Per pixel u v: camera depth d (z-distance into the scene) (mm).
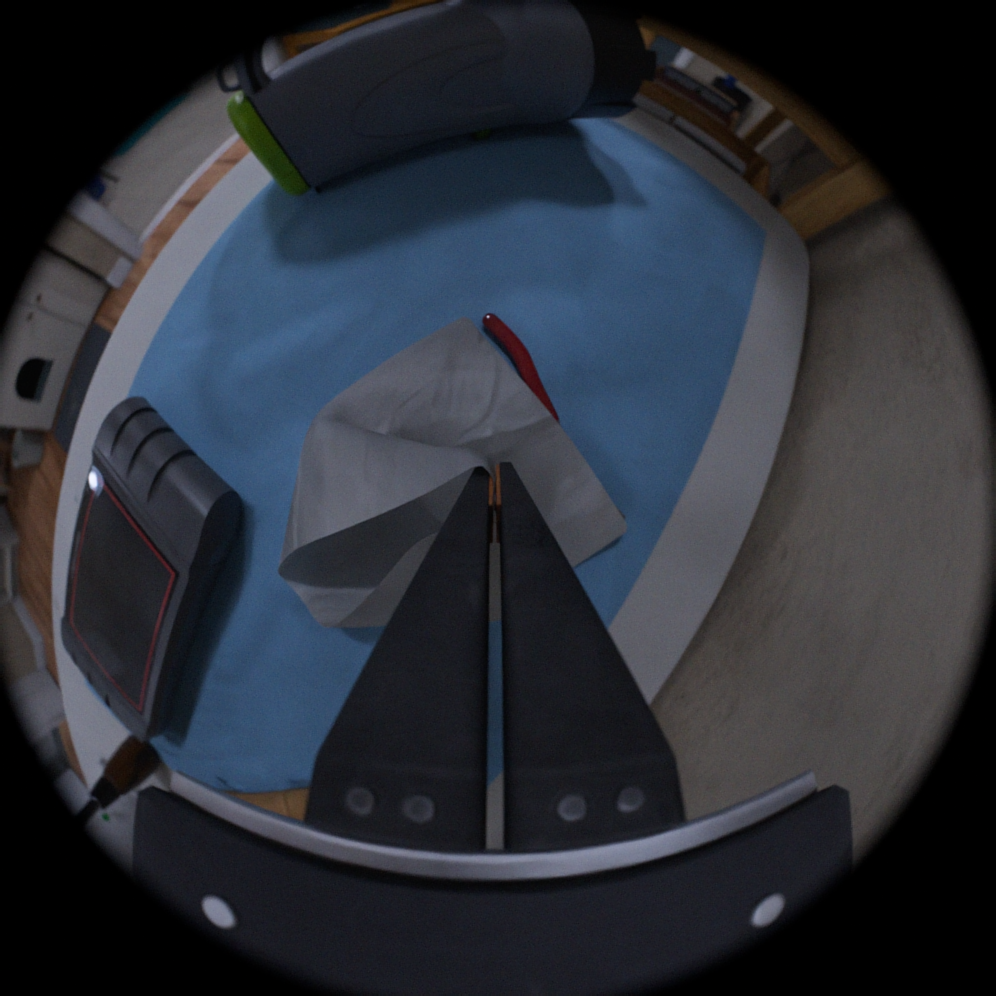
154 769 155
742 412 201
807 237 215
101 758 160
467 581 73
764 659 166
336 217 165
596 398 189
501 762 199
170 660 142
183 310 157
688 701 204
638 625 202
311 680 183
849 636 115
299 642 181
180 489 133
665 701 224
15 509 654
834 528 155
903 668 71
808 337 227
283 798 167
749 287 197
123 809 127
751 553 223
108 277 623
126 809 131
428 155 167
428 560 79
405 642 60
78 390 724
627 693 51
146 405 140
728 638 204
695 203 188
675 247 189
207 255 155
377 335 174
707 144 304
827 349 199
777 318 202
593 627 63
